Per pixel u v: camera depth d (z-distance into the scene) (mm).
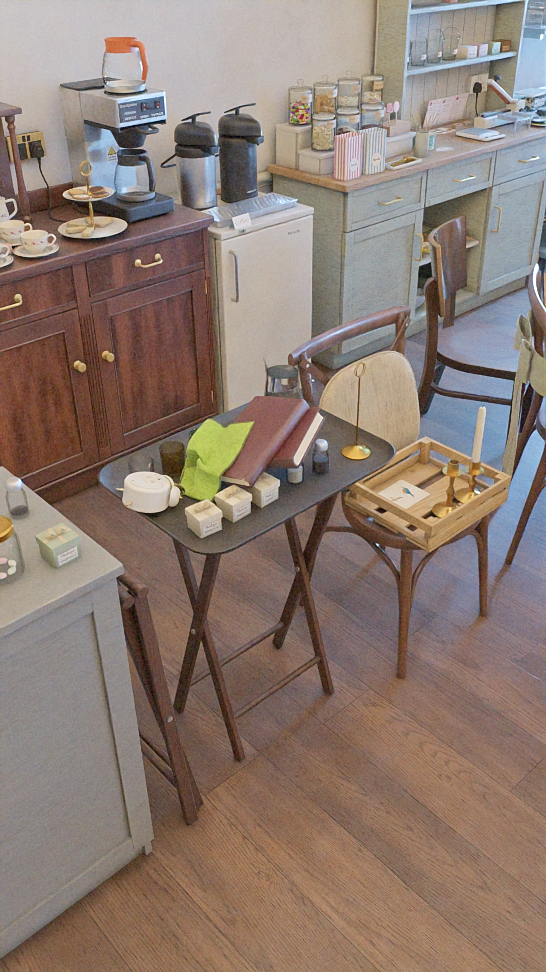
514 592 2793
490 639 2617
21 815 1663
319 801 2152
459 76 4508
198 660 2562
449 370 4126
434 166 3926
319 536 2208
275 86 3799
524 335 2781
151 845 2034
